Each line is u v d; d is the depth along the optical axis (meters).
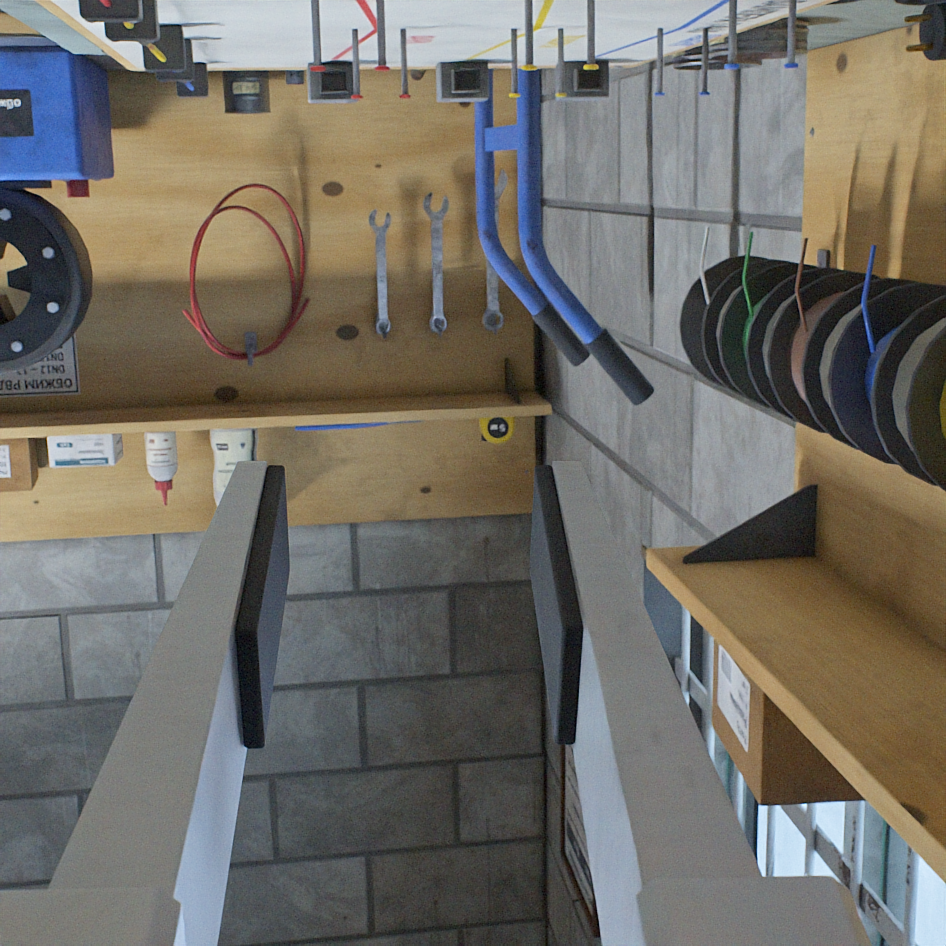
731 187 1.561
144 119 2.551
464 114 2.636
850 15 0.975
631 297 2.036
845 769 0.861
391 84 2.604
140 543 2.746
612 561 0.133
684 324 1.187
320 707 2.877
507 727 2.951
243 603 0.126
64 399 2.638
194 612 0.122
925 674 0.984
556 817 2.887
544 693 2.952
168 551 2.758
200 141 2.574
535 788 2.993
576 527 0.139
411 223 2.665
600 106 2.177
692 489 1.771
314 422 2.539
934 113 1.013
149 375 2.652
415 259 2.681
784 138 1.389
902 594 1.108
